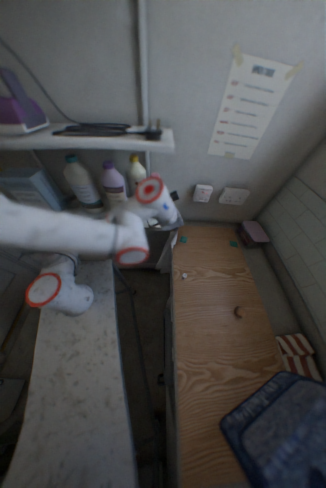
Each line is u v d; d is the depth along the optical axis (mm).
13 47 260
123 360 1016
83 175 425
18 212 156
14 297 1084
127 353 1048
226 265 649
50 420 316
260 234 686
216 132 436
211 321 488
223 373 392
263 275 636
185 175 580
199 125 420
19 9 231
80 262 1261
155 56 285
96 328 482
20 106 255
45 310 496
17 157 471
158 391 916
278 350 439
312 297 465
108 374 403
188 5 228
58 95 334
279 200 637
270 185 617
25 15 234
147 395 771
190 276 596
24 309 1143
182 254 666
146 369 995
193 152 496
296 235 546
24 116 267
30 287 358
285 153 486
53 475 268
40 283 369
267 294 576
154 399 884
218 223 842
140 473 630
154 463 499
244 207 745
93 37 254
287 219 592
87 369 404
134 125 405
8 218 147
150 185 294
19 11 232
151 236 988
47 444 291
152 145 290
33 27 243
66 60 280
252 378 387
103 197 652
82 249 215
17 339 993
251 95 346
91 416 334
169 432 546
